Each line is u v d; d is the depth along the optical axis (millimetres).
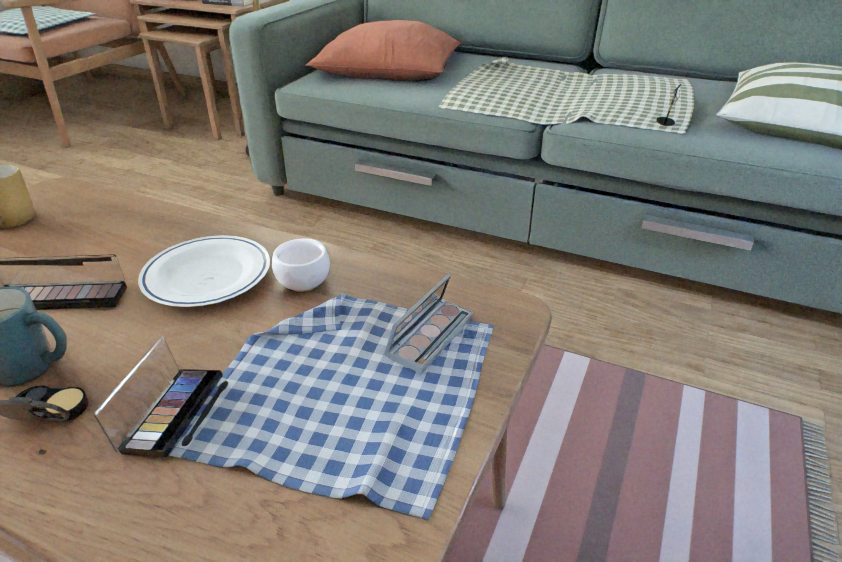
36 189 1163
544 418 1287
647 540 1054
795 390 1361
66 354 771
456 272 1758
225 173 2323
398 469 622
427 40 1835
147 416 672
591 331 1534
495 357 764
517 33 2016
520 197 1704
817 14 1660
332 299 835
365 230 1960
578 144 1521
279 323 804
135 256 964
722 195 1509
